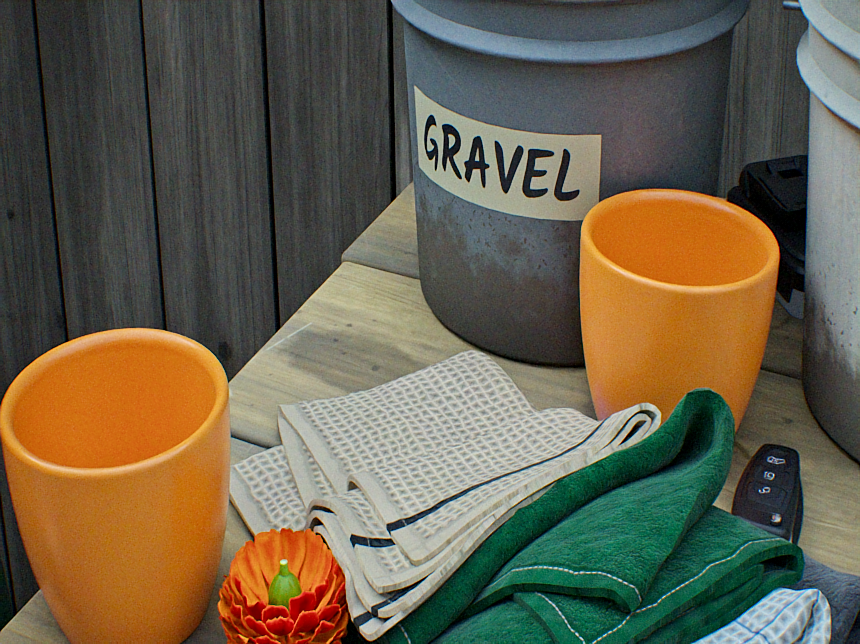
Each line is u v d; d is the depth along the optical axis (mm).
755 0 1173
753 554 687
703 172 965
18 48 1552
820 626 667
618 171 922
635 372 848
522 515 723
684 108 927
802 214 1050
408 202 1173
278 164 1446
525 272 953
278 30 1395
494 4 890
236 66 1430
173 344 796
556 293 953
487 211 949
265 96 1429
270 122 1434
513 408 908
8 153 1609
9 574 1850
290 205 1455
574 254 942
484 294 975
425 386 933
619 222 916
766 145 1208
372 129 1381
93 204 1574
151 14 1458
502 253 955
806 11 844
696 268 930
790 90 1183
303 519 838
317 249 1457
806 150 1193
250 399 955
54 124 1564
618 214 914
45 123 1573
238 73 1432
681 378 840
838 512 849
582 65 888
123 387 810
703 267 928
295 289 1486
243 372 981
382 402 924
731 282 916
